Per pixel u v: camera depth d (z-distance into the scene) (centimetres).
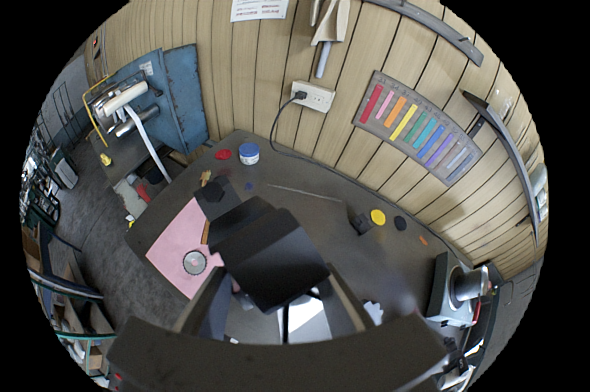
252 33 29.0
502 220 22.8
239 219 8.4
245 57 38.1
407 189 50.0
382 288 38.3
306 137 57.1
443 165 34.1
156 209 41.9
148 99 46.4
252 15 22.2
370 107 36.1
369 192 56.4
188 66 38.4
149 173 87.0
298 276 6.9
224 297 7.5
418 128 32.1
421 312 33.6
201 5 16.0
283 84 43.7
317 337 8.9
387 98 31.2
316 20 17.9
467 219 38.3
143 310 79.0
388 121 36.3
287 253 6.9
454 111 20.9
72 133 166.6
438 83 18.7
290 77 40.1
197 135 69.2
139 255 33.6
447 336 24.2
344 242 44.8
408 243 47.1
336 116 44.8
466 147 24.4
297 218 47.0
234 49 35.9
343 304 5.5
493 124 9.8
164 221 40.5
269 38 29.7
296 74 38.4
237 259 6.6
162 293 91.9
